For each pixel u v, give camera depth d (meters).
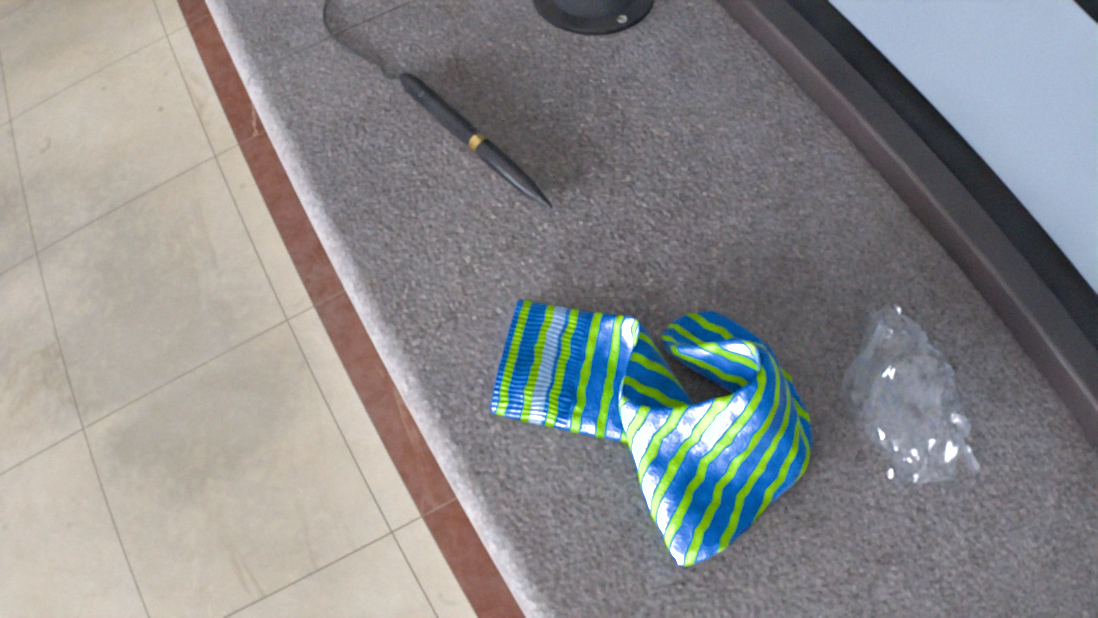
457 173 0.531
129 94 1.924
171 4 2.065
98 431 1.531
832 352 0.470
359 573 1.407
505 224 0.513
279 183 1.778
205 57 1.964
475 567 1.409
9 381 1.583
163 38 2.006
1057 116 0.426
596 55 0.573
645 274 0.495
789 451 0.426
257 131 1.846
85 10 2.085
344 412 1.541
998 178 0.496
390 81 0.569
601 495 0.438
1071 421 0.444
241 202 1.759
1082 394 0.429
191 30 2.012
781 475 0.428
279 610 1.378
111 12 2.071
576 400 0.455
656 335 0.478
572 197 0.521
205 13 2.038
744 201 0.516
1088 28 0.377
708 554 0.410
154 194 1.780
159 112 1.890
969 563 0.411
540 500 0.438
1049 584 0.402
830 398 0.457
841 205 0.514
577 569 0.421
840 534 0.423
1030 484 0.429
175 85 1.927
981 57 0.460
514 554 0.426
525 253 0.504
